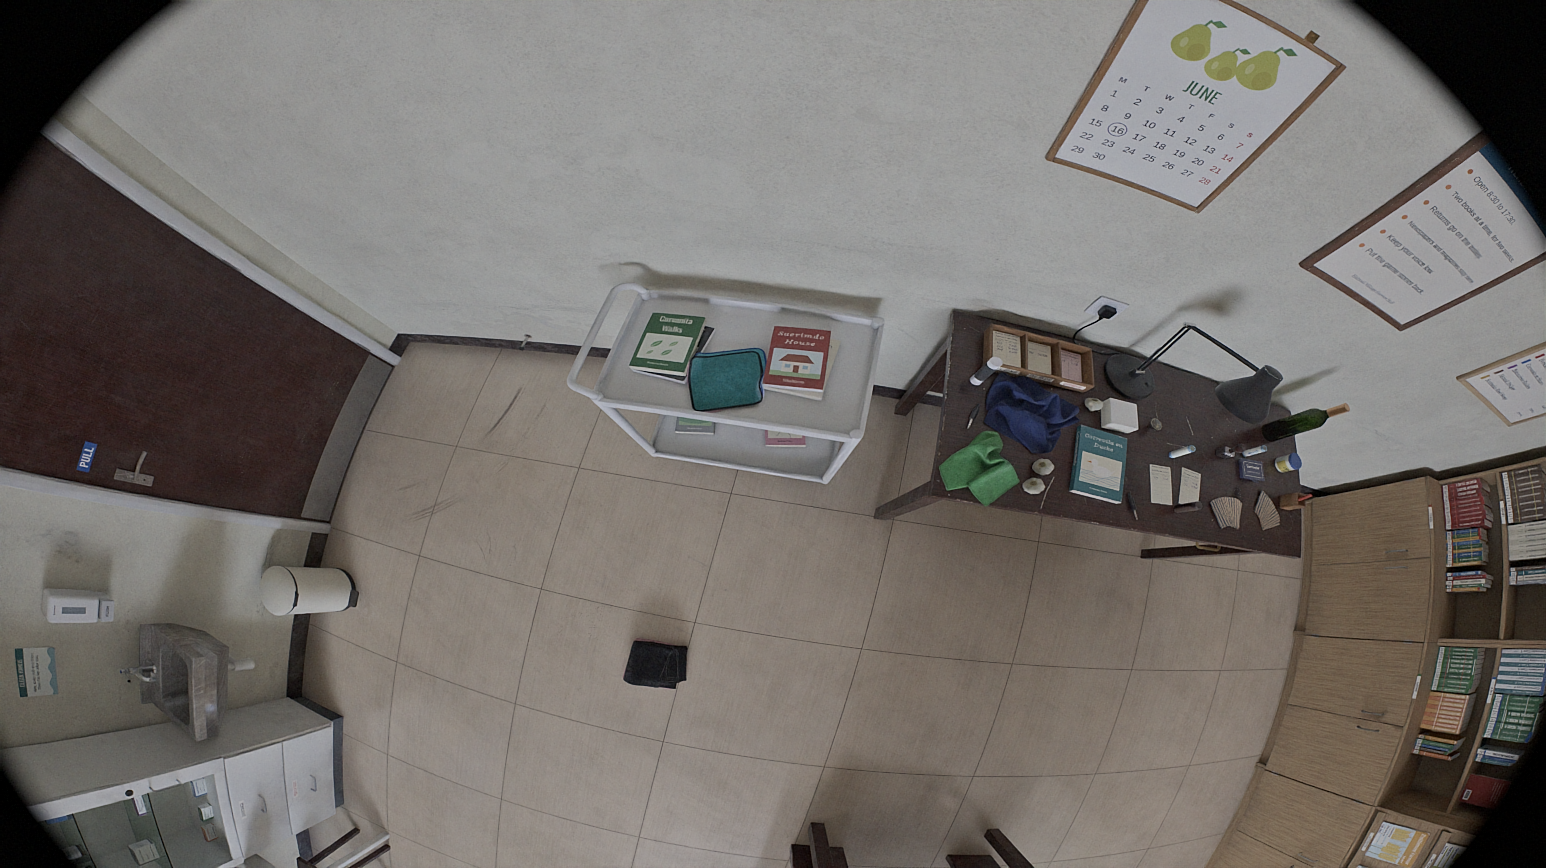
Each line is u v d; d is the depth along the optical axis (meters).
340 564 1.723
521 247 1.141
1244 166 0.412
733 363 1.142
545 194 0.898
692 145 0.719
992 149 0.603
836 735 1.552
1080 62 0.365
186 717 0.793
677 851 1.412
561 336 1.778
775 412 1.117
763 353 1.153
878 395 1.879
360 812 1.393
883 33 0.407
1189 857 1.247
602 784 1.497
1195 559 1.683
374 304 1.587
